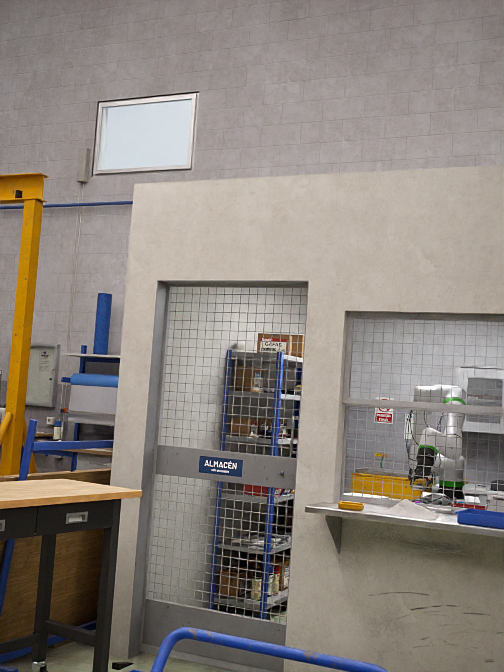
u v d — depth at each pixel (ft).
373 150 24.896
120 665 14.465
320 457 13.960
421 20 24.668
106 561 12.690
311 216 14.438
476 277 13.190
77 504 12.087
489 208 13.209
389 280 13.763
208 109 27.355
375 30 25.231
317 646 13.676
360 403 13.920
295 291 22.485
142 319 15.636
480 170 13.324
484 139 23.578
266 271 14.688
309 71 25.998
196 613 15.001
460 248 13.336
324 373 14.071
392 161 24.622
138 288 15.737
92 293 28.542
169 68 28.128
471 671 12.664
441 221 13.503
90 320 28.471
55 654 15.044
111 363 27.961
